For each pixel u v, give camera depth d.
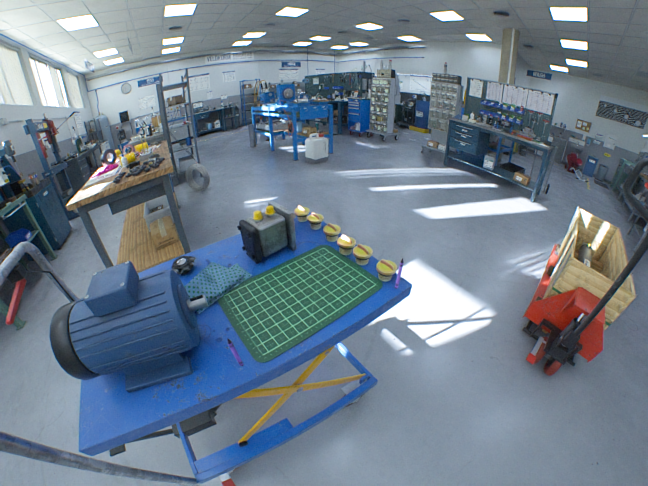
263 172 3.679
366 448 0.825
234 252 0.738
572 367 0.949
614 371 0.836
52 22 1.620
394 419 0.933
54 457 0.196
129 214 2.229
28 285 1.473
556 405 0.802
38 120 2.307
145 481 0.592
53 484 0.448
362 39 6.758
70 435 0.643
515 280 1.648
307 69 9.058
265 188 3.134
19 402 0.666
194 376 0.398
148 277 0.379
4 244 1.427
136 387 0.343
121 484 0.552
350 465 0.763
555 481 0.523
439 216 2.507
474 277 1.713
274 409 0.663
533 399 0.869
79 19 1.862
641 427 0.542
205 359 0.434
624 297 0.680
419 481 0.673
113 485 0.537
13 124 1.697
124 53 4.091
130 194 1.230
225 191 3.119
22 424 0.586
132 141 2.768
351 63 9.023
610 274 1.007
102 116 5.164
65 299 1.402
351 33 6.002
